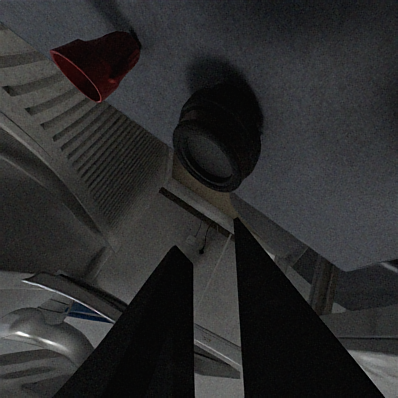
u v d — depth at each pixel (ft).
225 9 0.282
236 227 0.203
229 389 5.397
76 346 1.568
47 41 0.474
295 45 0.279
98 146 2.293
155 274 0.205
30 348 4.459
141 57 0.390
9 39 1.462
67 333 1.517
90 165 2.322
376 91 0.279
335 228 0.519
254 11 0.270
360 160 0.361
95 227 3.289
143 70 0.410
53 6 0.411
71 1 0.386
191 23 0.312
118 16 0.358
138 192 4.075
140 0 0.325
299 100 0.330
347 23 0.244
